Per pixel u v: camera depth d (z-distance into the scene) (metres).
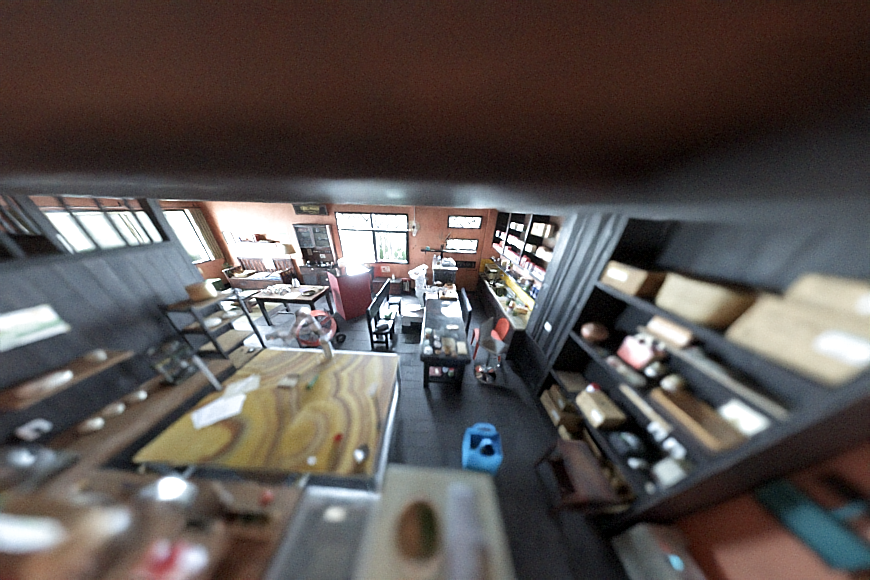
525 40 0.086
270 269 5.920
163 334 1.971
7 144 0.210
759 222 0.870
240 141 0.196
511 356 3.285
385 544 0.750
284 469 1.356
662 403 1.257
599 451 1.954
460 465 1.945
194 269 2.199
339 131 0.187
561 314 2.136
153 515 0.597
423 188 0.207
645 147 0.179
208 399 1.821
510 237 3.973
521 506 1.687
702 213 0.149
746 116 0.130
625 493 1.630
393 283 5.429
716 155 0.143
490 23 0.078
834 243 0.856
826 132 0.102
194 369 1.980
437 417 2.385
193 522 1.049
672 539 1.223
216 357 2.473
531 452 2.065
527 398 2.656
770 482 0.986
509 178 0.197
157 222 1.908
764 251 1.037
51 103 0.155
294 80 0.118
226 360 2.146
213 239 5.369
